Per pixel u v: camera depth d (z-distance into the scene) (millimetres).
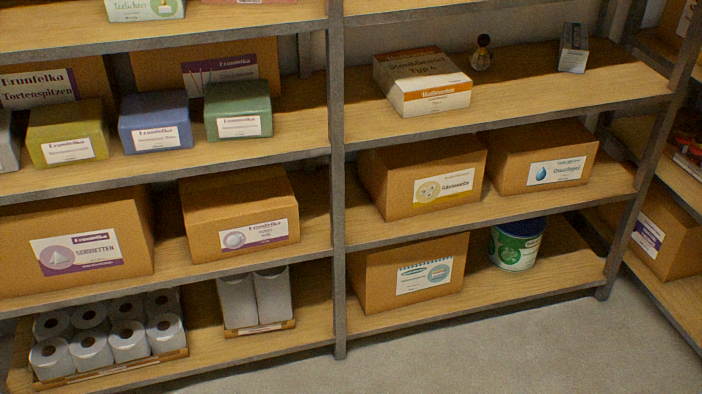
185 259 1819
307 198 2037
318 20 1412
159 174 1542
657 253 2292
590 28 2145
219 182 1855
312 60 1939
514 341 2242
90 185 1510
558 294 2416
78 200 1598
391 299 2161
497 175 2045
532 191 2057
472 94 1836
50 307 1700
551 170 2017
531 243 2246
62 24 1387
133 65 1641
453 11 1489
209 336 2107
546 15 2067
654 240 2294
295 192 2062
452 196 1969
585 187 2083
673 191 2068
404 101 1696
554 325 2298
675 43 2052
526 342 2238
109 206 1600
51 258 1655
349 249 1870
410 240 1916
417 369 2149
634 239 2397
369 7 1466
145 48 1347
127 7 1379
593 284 2309
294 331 2123
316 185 2091
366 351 2207
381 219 1957
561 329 2284
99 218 1615
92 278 1728
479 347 2221
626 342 2240
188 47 1655
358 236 1896
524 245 2245
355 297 2241
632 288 2441
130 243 1686
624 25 2176
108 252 1686
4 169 1524
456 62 1994
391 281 2105
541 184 2046
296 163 2155
